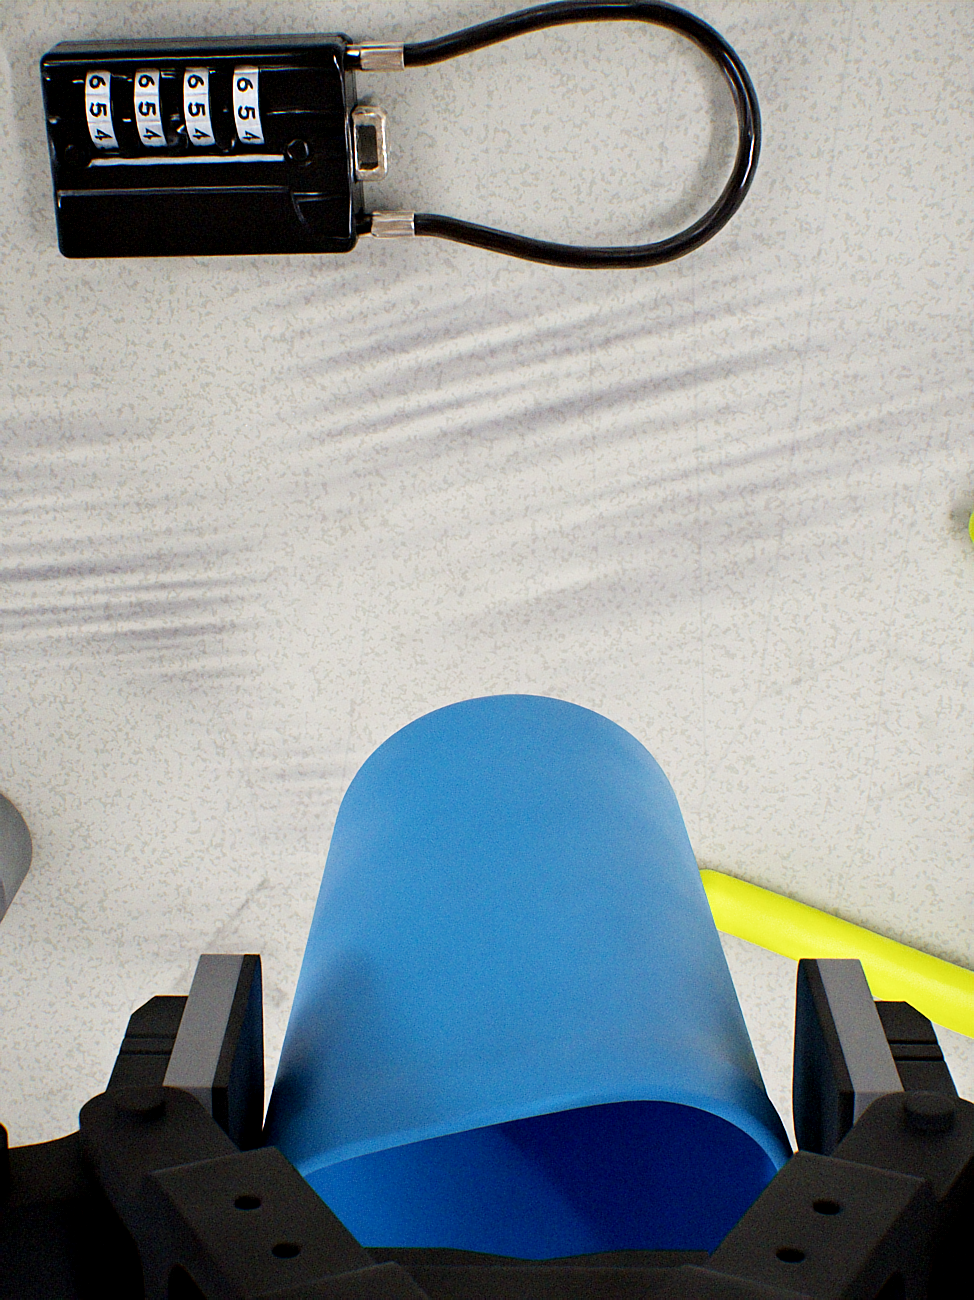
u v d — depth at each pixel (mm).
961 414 467
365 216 456
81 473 492
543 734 338
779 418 472
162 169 450
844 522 479
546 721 342
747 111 440
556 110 453
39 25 457
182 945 534
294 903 526
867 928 513
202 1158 240
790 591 486
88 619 505
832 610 486
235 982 281
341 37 446
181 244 455
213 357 479
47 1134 558
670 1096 263
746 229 458
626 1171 336
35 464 493
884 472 474
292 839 520
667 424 475
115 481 492
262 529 493
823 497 477
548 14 437
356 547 492
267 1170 227
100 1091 551
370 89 455
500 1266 224
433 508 487
